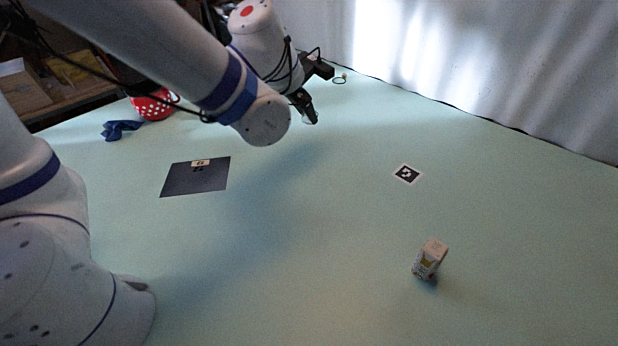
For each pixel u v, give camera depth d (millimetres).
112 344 469
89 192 819
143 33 289
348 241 636
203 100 379
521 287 536
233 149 911
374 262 595
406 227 650
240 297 564
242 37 502
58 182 469
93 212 762
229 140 948
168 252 653
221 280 593
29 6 3525
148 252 657
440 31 881
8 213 413
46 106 1300
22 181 411
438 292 541
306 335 506
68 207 483
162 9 296
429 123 928
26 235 370
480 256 586
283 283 578
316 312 532
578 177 716
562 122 775
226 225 695
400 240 627
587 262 560
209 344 508
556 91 744
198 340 514
